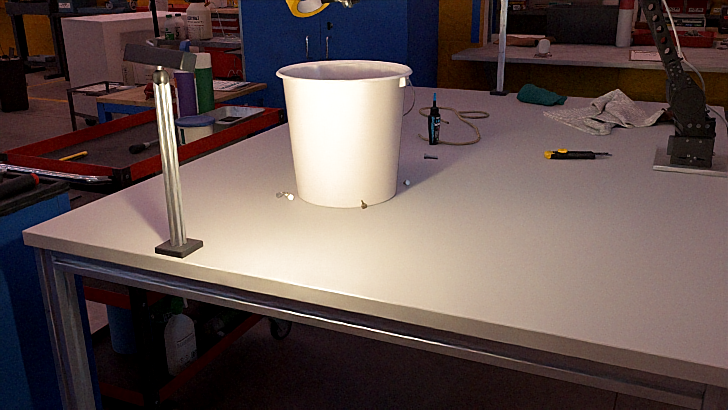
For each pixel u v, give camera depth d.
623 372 0.937
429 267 1.158
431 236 1.286
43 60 8.906
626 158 1.763
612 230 1.305
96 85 5.528
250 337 2.748
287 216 1.393
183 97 2.365
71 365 1.420
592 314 1.001
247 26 3.378
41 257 1.352
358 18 3.137
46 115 6.717
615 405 2.310
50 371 1.604
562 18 3.510
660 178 1.604
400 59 3.117
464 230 1.312
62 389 1.453
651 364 0.908
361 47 3.174
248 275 1.139
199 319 2.491
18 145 5.638
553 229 1.313
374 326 1.092
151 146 2.120
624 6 3.316
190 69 1.076
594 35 3.482
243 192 1.539
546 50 3.073
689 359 0.888
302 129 1.401
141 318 1.900
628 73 3.177
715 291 1.065
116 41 5.717
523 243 1.250
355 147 1.384
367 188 1.428
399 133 1.453
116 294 1.914
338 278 1.122
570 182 1.582
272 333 2.686
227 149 1.886
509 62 3.376
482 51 3.281
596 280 1.106
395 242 1.261
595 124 2.029
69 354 1.411
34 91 7.952
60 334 1.400
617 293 1.062
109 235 1.307
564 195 1.497
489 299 1.048
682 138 1.642
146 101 2.854
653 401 2.329
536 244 1.245
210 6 7.416
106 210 1.437
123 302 1.913
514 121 2.168
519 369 1.000
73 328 1.422
